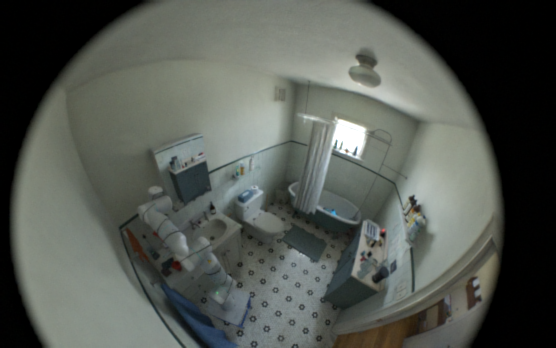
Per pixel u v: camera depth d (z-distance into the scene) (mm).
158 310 558
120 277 426
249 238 2568
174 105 810
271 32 309
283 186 3306
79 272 170
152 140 843
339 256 2306
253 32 315
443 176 477
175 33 194
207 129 1200
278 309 1721
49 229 91
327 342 1341
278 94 1561
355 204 2513
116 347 133
